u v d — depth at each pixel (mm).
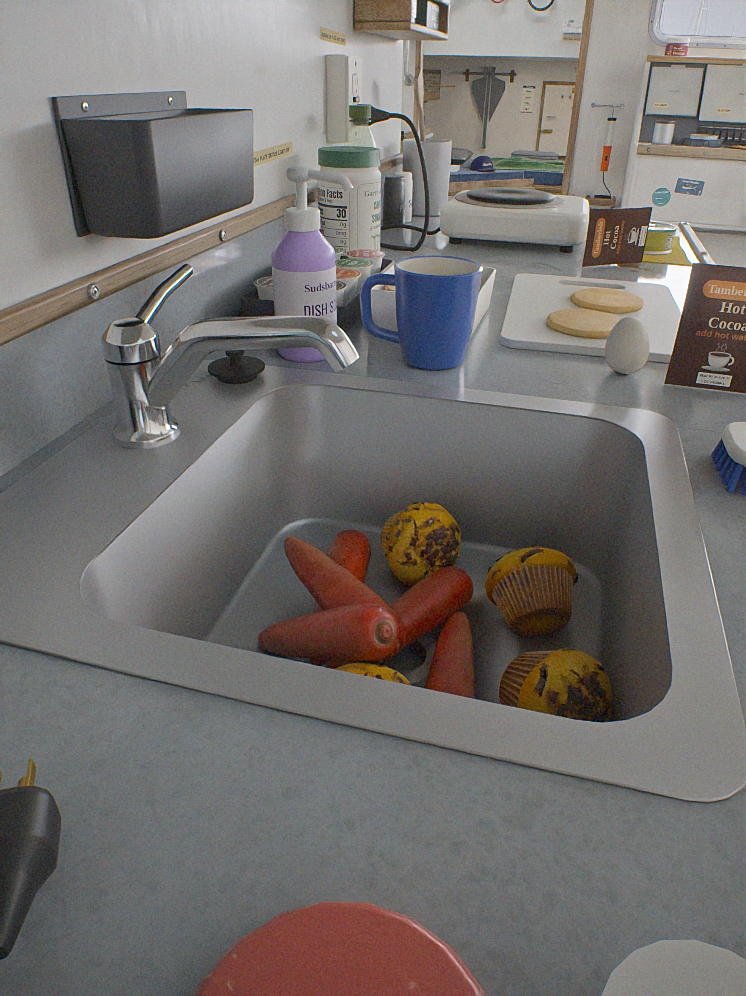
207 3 670
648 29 3162
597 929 237
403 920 226
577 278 965
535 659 467
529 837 266
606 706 454
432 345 661
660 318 811
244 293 840
